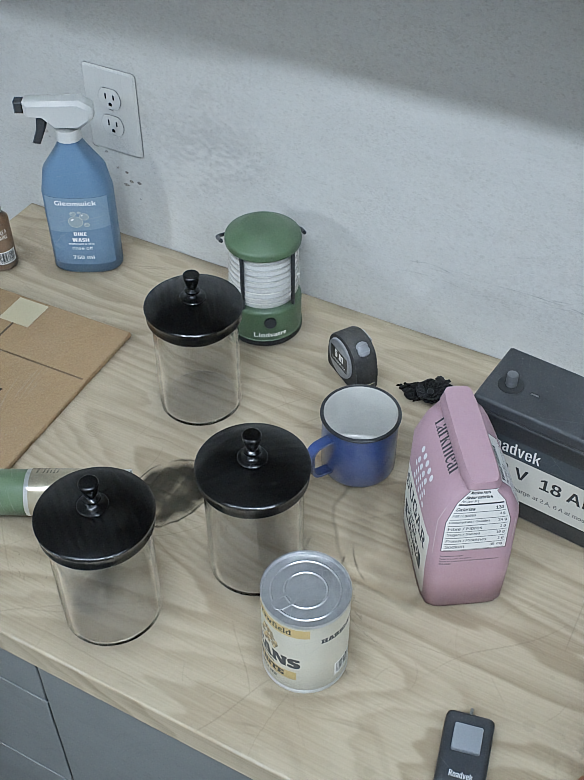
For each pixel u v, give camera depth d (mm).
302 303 1408
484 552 997
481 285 1273
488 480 929
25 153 1524
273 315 1308
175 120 1344
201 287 1180
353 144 1233
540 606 1059
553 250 1192
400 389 1279
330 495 1164
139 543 937
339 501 1158
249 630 1038
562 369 1091
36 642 1028
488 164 1162
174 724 971
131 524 939
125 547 926
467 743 928
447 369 1314
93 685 1007
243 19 1197
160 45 1279
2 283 1439
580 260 1183
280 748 948
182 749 1060
